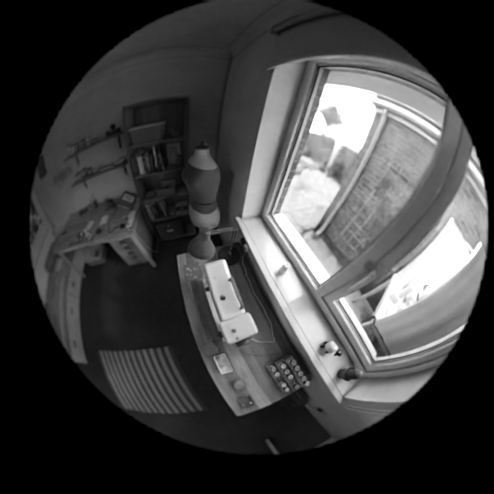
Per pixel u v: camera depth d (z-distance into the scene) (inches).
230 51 20.13
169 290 49.56
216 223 42.43
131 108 20.58
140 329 31.55
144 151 35.41
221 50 18.85
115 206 39.35
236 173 36.85
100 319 22.28
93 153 21.40
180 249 66.24
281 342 24.15
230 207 48.28
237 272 35.81
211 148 53.44
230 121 34.80
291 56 8.33
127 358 17.90
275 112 20.20
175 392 16.48
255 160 27.13
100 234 28.32
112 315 28.13
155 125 28.21
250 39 11.90
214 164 30.03
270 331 25.94
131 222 35.98
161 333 34.72
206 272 22.87
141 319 34.95
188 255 35.67
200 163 28.38
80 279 25.42
